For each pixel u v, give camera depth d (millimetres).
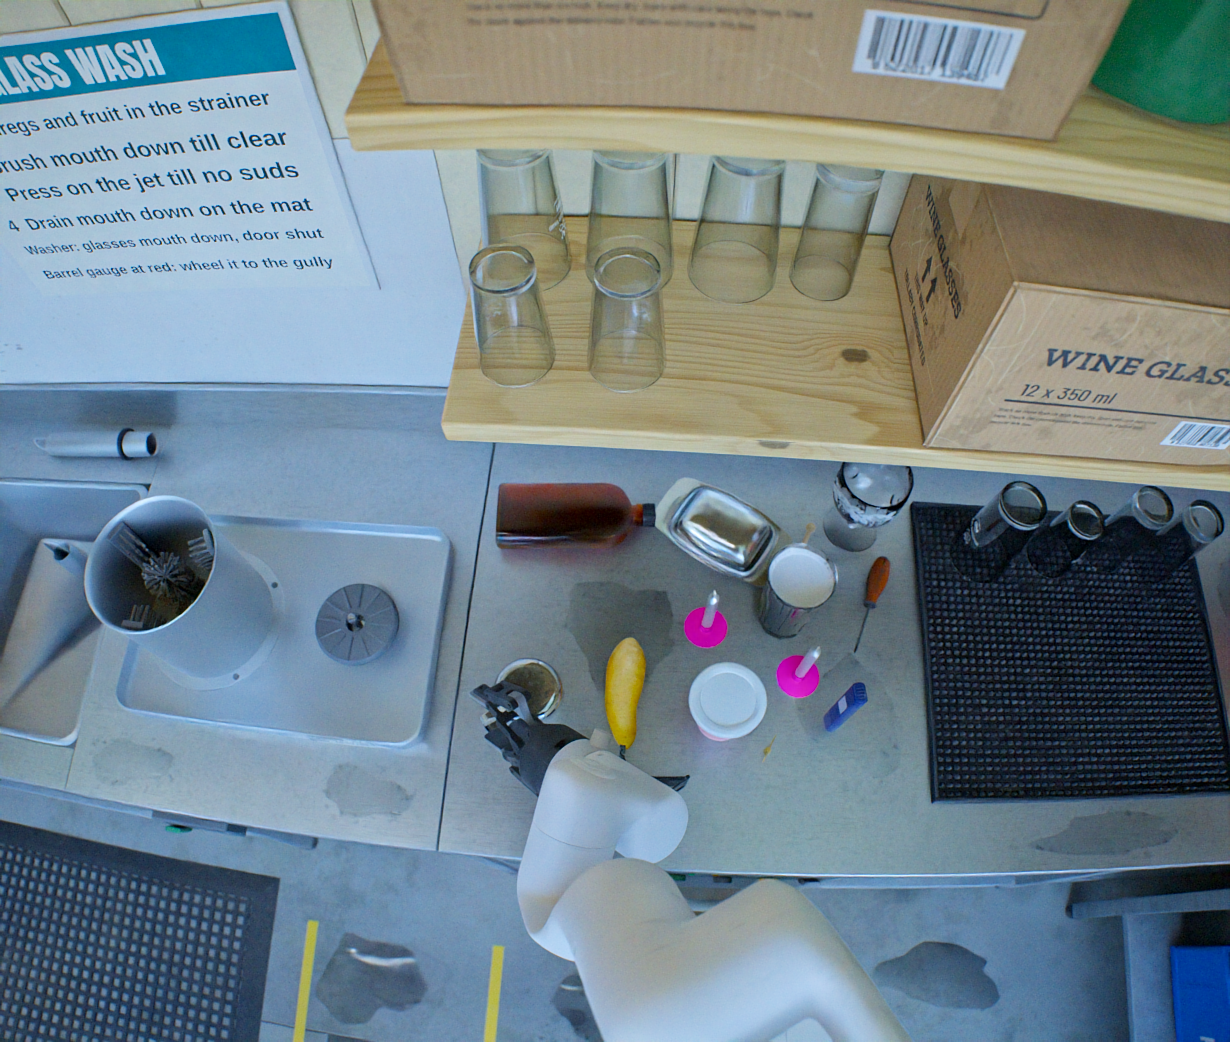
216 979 1649
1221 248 528
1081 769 961
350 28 640
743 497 1152
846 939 1681
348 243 872
